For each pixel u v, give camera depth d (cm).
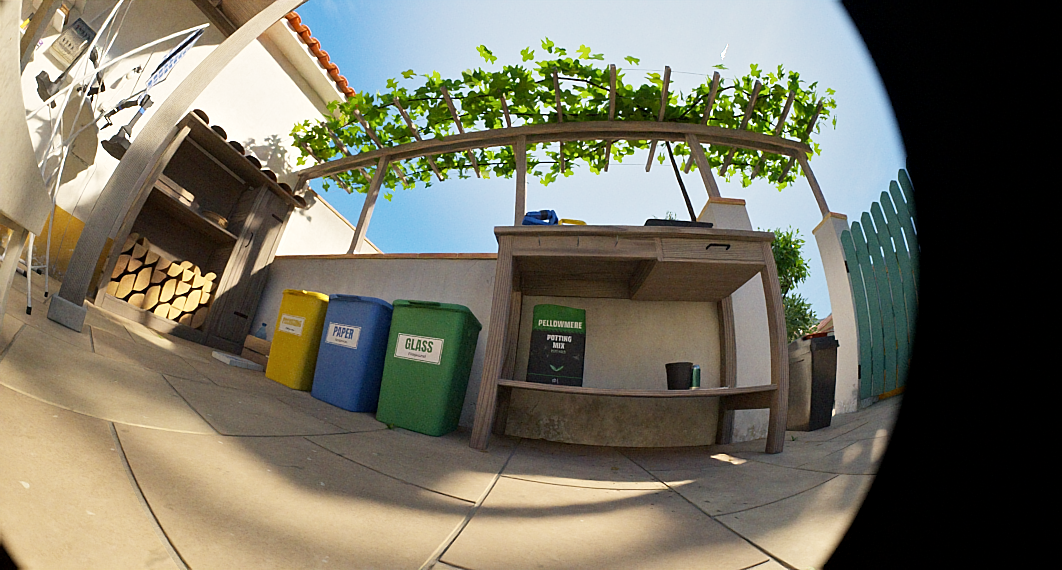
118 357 53.6
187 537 13.7
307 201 339.0
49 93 47.8
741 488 26.0
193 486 22.5
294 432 62.5
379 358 131.7
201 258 219.7
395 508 35.4
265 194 234.3
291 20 245.5
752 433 66.0
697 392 63.6
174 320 174.3
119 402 31.4
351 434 76.9
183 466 25.6
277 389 117.3
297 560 17.6
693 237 81.4
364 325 128.1
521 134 208.7
